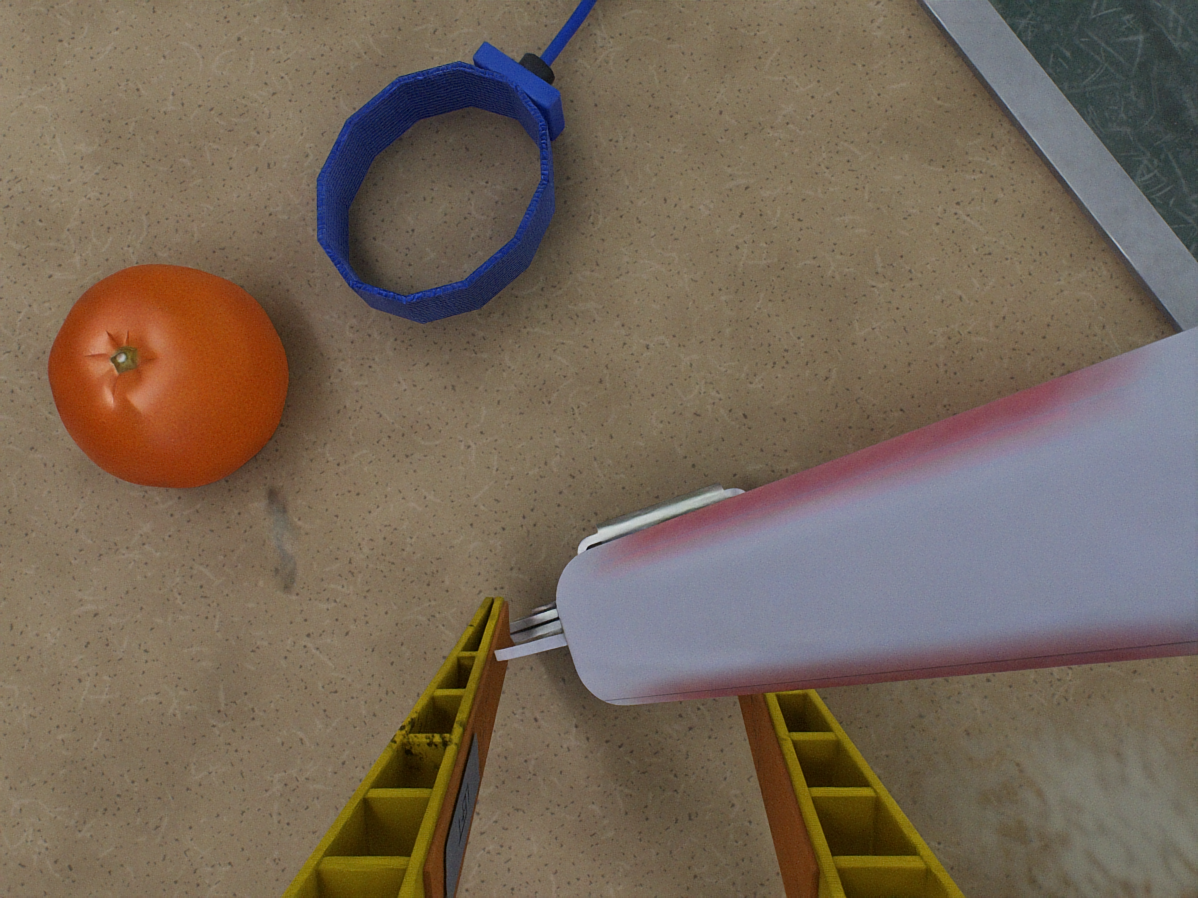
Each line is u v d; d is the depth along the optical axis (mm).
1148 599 64
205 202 226
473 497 214
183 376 183
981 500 73
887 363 215
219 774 208
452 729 133
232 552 214
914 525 79
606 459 214
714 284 219
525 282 221
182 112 230
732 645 101
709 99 225
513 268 214
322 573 213
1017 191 220
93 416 182
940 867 103
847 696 205
